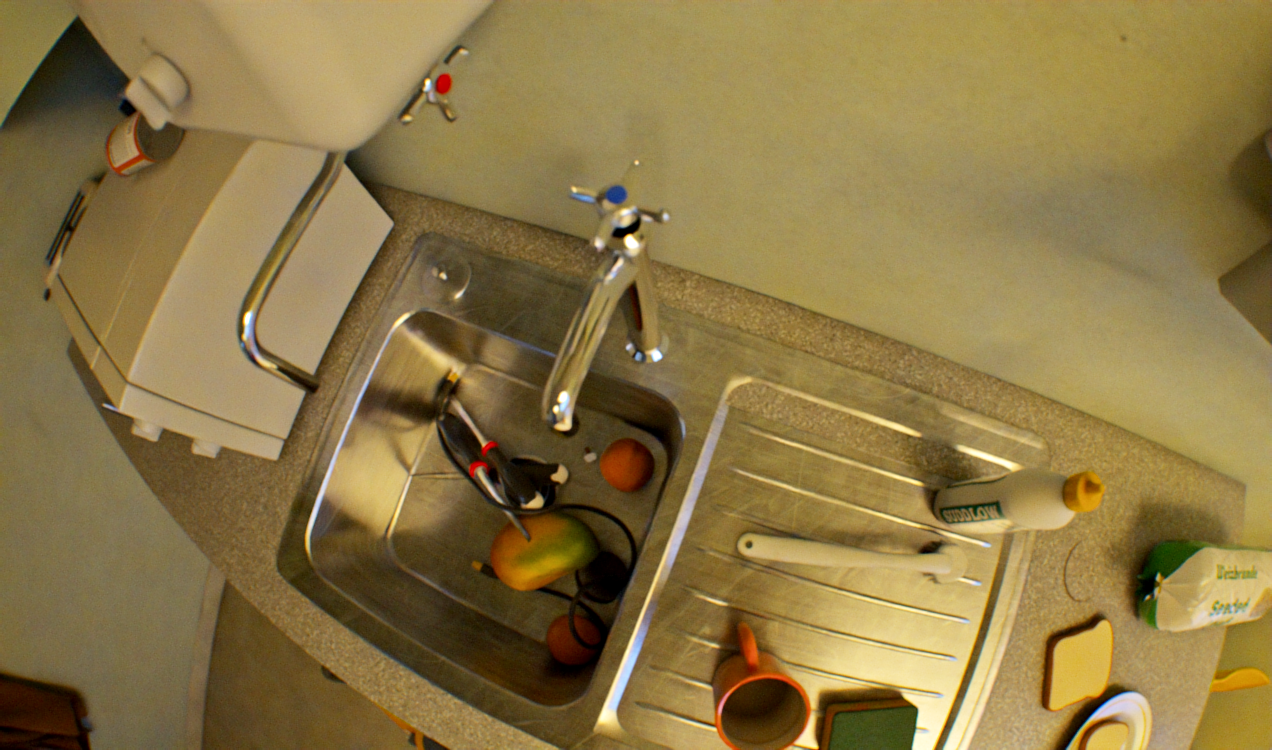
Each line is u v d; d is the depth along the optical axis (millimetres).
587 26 298
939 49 223
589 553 568
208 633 1119
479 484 667
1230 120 140
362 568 545
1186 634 381
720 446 517
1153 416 439
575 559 560
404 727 844
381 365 561
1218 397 338
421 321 594
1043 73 201
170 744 778
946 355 536
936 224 356
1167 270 262
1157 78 157
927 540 474
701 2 255
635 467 608
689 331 555
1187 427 418
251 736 1013
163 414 313
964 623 439
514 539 569
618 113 375
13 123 262
